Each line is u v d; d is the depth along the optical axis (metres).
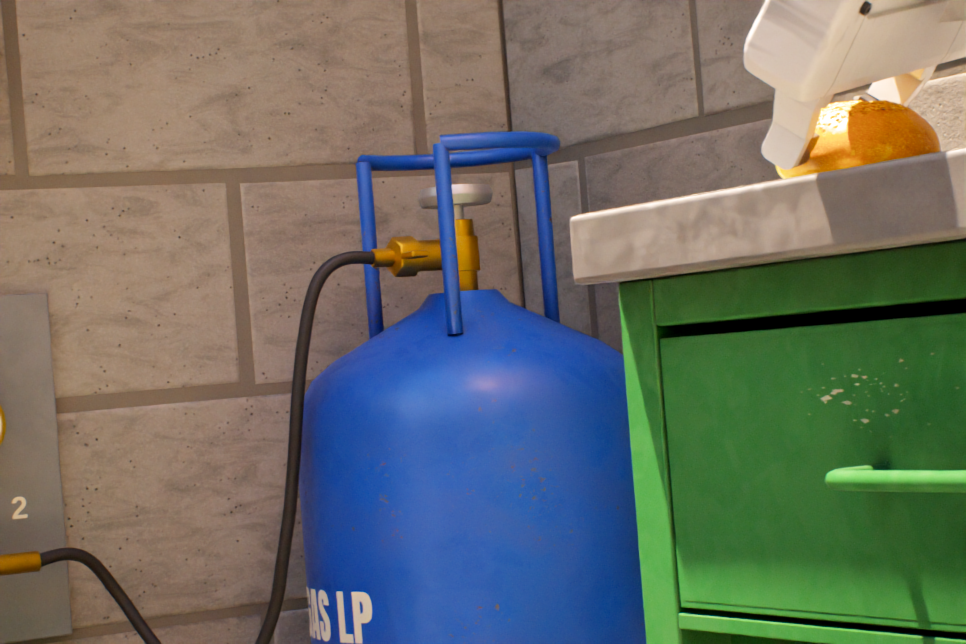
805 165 1.109
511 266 2.368
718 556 1.187
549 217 2.152
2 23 2.131
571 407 1.982
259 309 2.235
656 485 1.232
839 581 1.105
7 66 2.131
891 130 1.096
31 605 2.101
